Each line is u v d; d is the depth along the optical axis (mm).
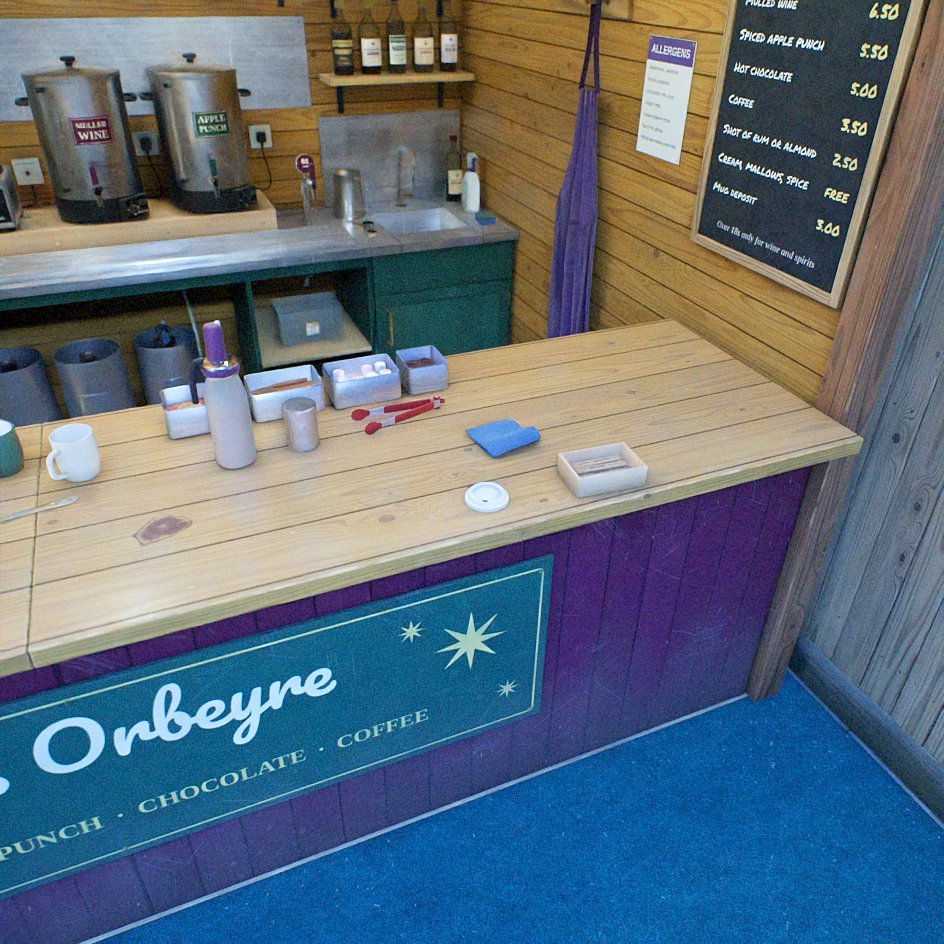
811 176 1728
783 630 2145
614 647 1939
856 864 1889
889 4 1478
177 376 3031
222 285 3401
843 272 1695
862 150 1596
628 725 2155
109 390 2935
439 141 3450
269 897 1801
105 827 1545
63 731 1384
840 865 1886
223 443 1539
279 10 2961
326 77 3028
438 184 3537
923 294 1734
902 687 2020
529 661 1812
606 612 1853
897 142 1508
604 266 2617
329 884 1828
